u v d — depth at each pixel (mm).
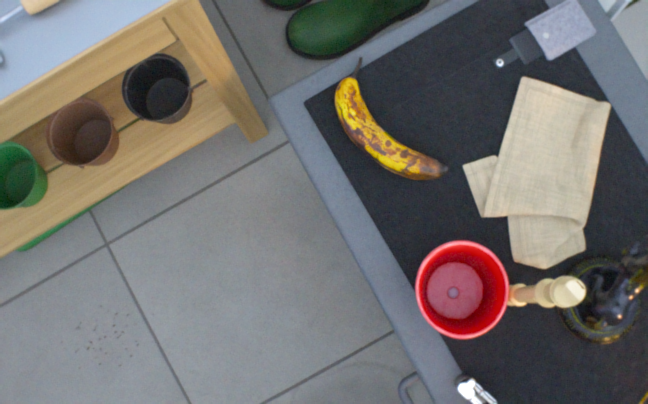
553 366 1069
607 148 1096
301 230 1642
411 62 1119
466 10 1124
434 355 1081
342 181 1110
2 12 876
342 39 1631
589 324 1006
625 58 1112
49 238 1661
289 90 1126
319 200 1647
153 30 933
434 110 1111
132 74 1381
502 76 1112
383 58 1121
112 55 935
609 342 1061
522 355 1072
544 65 1112
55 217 1445
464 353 1076
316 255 1636
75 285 1649
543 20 1112
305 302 1627
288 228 1644
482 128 1106
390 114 1113
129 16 869
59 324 1642
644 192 1088
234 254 1643
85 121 1451
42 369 1634
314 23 1628
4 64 870
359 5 1584
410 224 1096
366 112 1083
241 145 1665
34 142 1461
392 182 1103
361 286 1626
